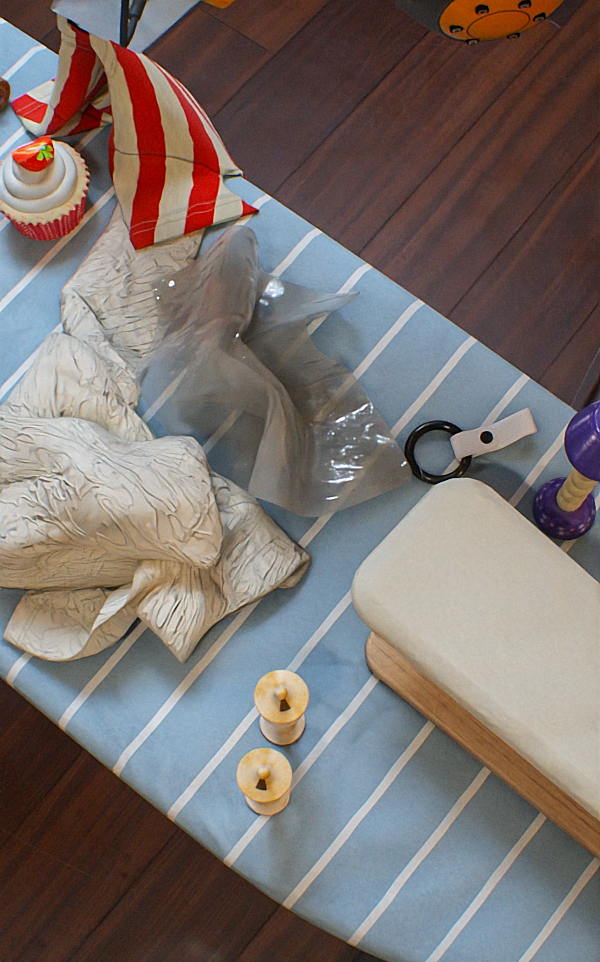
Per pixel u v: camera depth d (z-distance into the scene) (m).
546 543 0.757
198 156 0.944
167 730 0.830
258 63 2.071
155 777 0.820
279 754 0.732
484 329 1.913
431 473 0.887
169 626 0.810
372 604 0.745
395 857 0.803
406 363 0.913
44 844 1.673
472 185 1.994
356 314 0.926
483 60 2.074
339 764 0.823
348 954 1.626
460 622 0.740
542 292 1.934
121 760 0.826
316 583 0.862
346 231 1.967
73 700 0.837
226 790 0.818
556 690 0.727
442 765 0.822
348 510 0.878
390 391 0.907
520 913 0.791
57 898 1.649
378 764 0.823
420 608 0.743
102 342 0.882
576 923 0.788
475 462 0.889
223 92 2.052
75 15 0.747
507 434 0.885
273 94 2.051
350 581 0.862
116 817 1.685
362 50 2.080
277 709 0.739
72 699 0.837
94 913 1.643
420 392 0.906
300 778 0.820
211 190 0.952
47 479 0.805
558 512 0.859
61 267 0.939
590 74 2.066
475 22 0.631
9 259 0.942
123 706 0.835
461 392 0.906
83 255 0.942
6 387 0.909
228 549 0.843
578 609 0.742
